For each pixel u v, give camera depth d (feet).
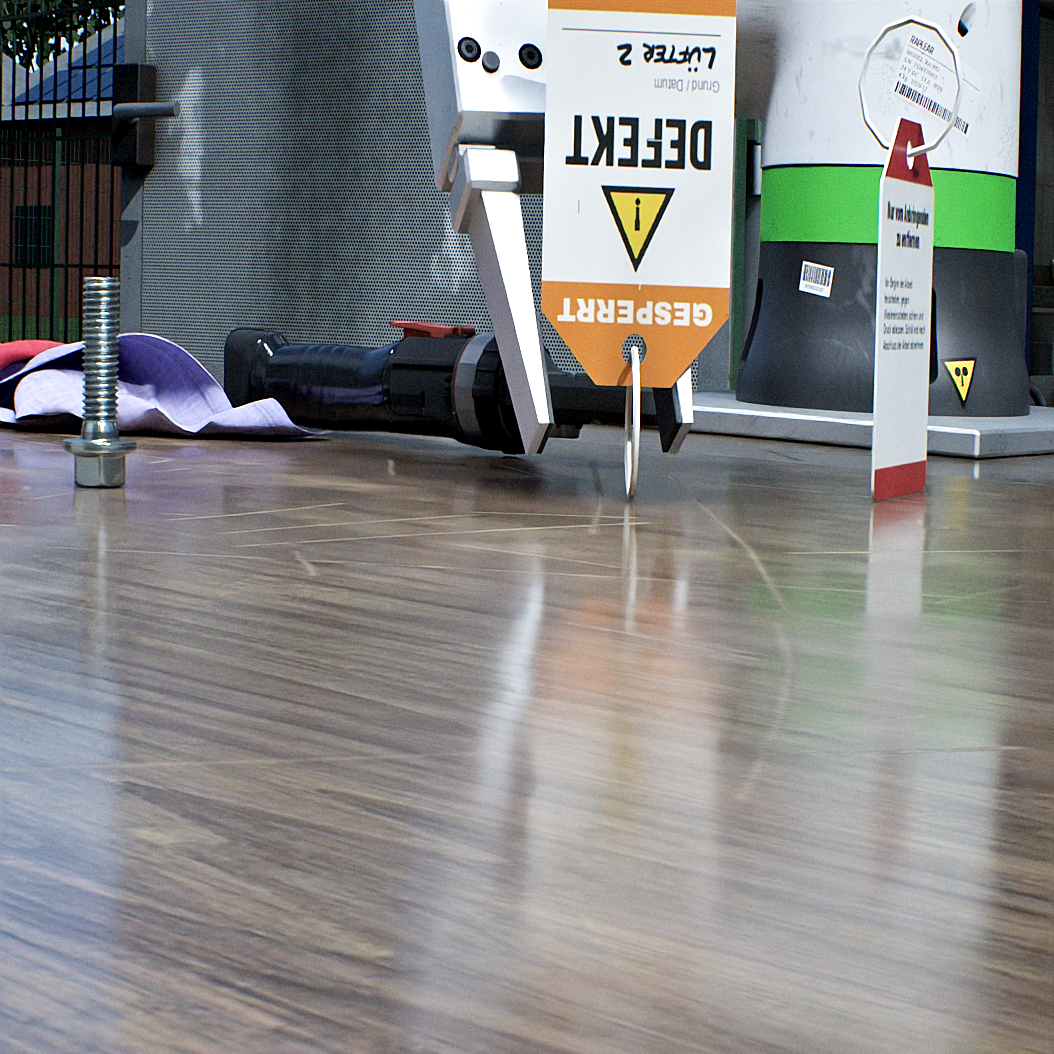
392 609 1.393
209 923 0.699
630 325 2.161
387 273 10.387
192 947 0.673
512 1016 0.620
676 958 0.680
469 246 10.164
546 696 1.114
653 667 1.212
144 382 3.020
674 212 2.152
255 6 10.668
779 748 1.005
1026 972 0.674
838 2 3.355
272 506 2.002
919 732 1.052
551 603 1.446
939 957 0.688
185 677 1.129
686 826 0.851
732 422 3.291
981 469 2.826
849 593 1.547
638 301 2.159
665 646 1.286
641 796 0.900
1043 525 2.088
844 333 3.370
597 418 2.550
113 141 10.950
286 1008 0.620
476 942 0.690
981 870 0.797
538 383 2.127
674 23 2.137
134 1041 0.586
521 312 2.152
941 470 2.780
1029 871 0.797
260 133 10.695
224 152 10.805
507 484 2.311
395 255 10.360
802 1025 0.620
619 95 2.142
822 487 2.418
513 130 2.221
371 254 10.424
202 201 10.886
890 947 0.698
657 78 2.141
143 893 0.729
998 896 0.762
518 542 1.786
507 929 0.706
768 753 0.993
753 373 3.498
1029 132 12.495
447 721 1.041
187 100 10.898
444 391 2.724
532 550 1.735
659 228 2.153
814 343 3.394
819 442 3.187
